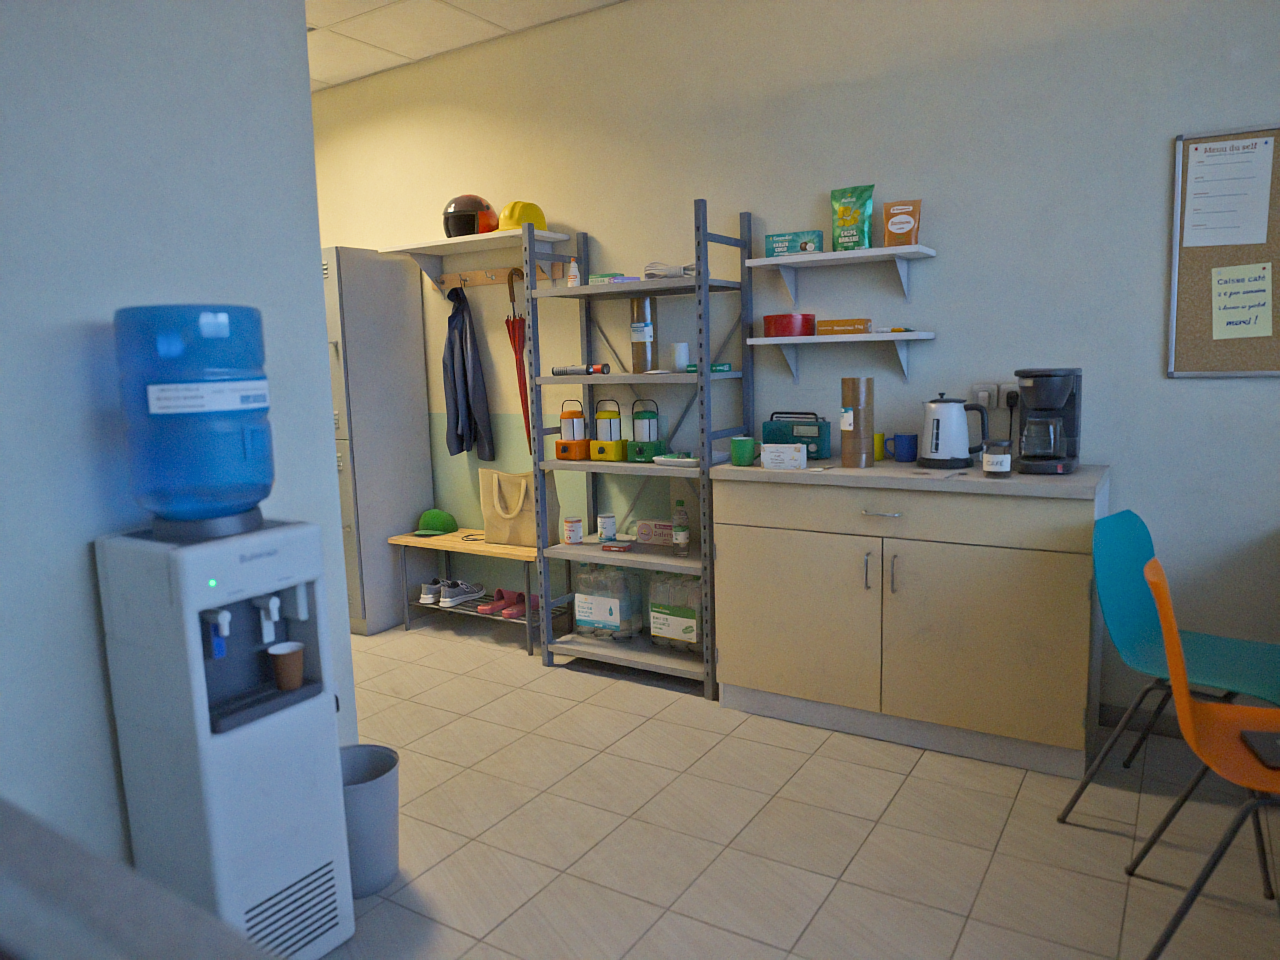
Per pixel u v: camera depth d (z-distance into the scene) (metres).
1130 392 2.745
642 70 3.519
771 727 2.988
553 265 3.855
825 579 2.871
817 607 2.898
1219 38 2.502
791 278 3.255
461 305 4.099
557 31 3.711
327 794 1.844
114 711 1.760
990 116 2.858
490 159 3.990
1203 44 2.525
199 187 1.906
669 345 3.614
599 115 3.653
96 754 1.772
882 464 2.979
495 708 3.224
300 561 1.764
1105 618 2.221
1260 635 2.637
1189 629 2.738
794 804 2.471
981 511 2.580
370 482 4.094
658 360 3.651
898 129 3.020
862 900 2.024
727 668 3.112
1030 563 2.524
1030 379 2.614
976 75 2.865
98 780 1.777
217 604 1.618
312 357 2.175
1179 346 2.645
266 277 2.057
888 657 2.789
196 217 1.904
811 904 2.016
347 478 4.018
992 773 2.609
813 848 2.246
